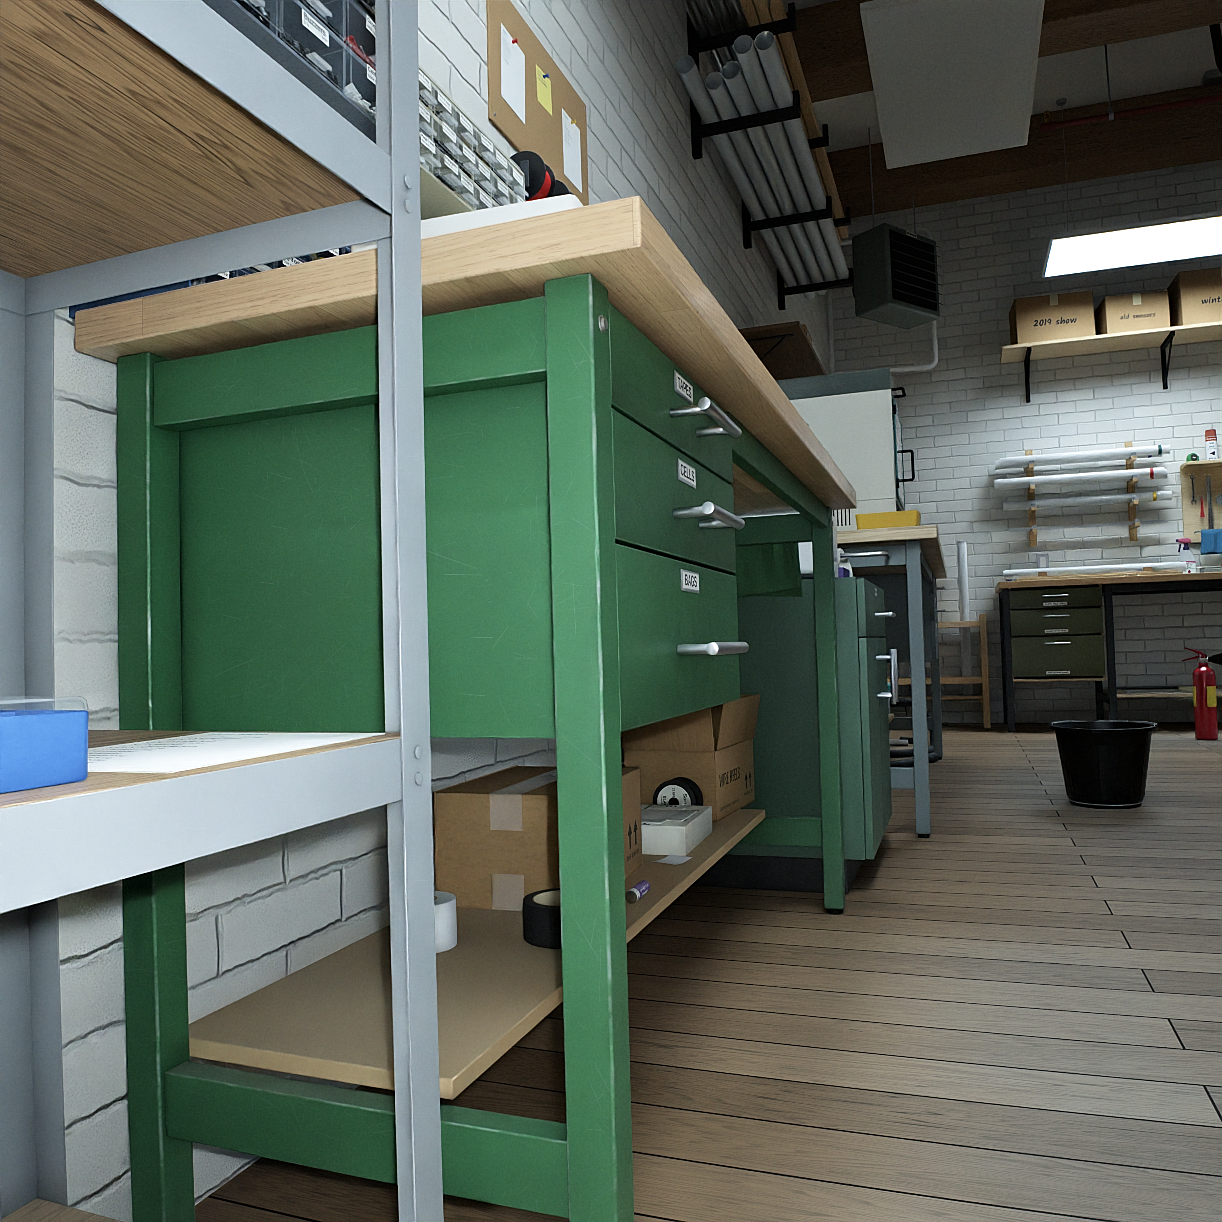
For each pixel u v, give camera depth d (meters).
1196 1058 1.266
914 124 4.052
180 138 0.611
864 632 2.182
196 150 0.626
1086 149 5.581
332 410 0.860
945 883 2.248
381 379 0.697
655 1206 0.977
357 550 0.847
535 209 0.748
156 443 0.889
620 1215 0.712
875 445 2.986
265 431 0.885
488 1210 0.977
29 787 0.420
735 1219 0.949
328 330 0.847
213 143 0.619
